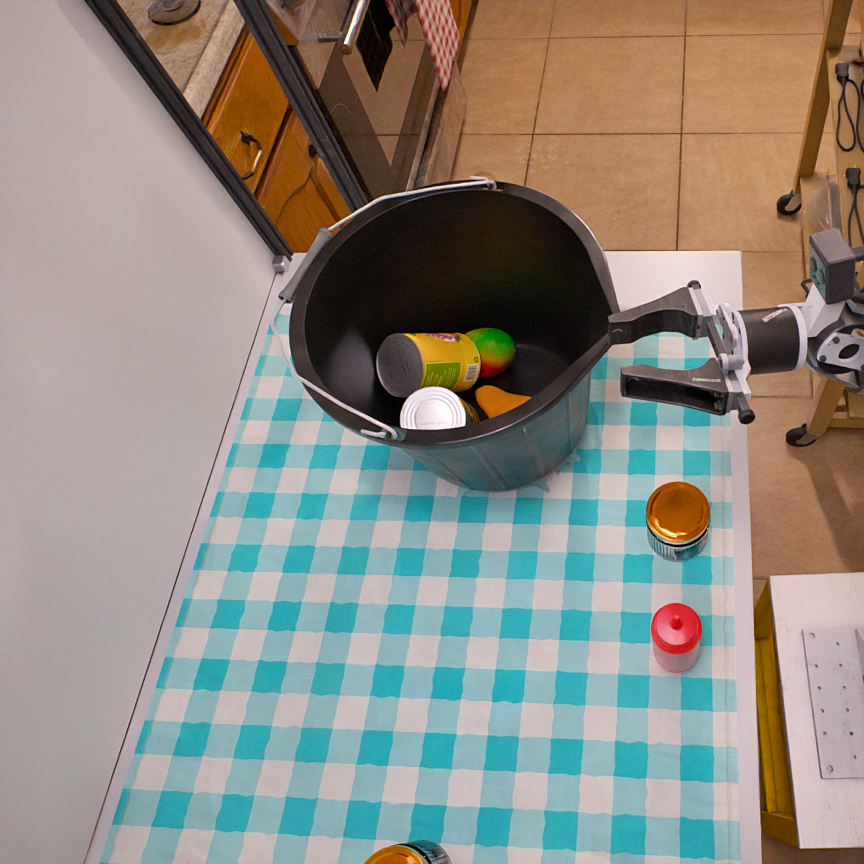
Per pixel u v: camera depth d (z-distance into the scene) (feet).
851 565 5.179
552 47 7.916
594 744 2.597
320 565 2.960
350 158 4.812
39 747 2.343
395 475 3.122
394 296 2.872
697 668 2.692
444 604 2.857
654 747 2.581
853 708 3.293
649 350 3.328
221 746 2.670
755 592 5.134
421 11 5.197
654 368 1.880
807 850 4.416
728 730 2.591
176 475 2.966
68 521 2.443
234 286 3.334
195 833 2.546
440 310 3.076
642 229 6.687
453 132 6.857
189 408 3.039
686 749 2.571
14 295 2.233
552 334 3.189
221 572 2.972
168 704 2.749
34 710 2.323
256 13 2.385
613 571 2.875
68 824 2.460
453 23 5.834
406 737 2.645
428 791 2.561
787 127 7.160
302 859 2.490
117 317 2.644
